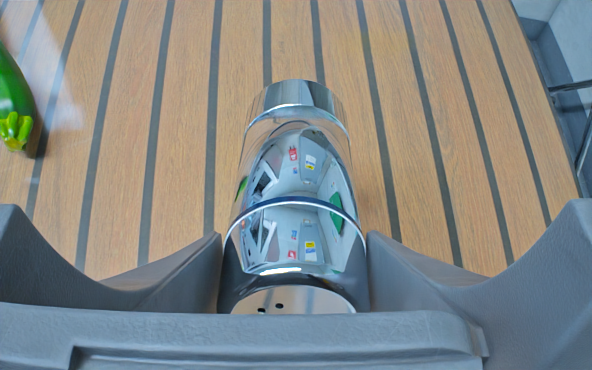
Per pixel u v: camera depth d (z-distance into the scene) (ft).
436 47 1.242
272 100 0.640
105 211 0.944
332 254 0.434
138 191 0.971
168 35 1.163
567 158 1.131
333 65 1.172
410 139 1.099
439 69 1.207
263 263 0.420
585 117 4.639
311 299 0.426
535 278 0.173
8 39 1.117
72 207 0.939
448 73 1.205
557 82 5.127
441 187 1.051
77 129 1.020
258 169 0.534
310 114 0.605
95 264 0.894
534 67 1.260
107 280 0.306
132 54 1.126
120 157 1.001
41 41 1.122
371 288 0.485
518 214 1.043
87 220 0.931
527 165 1.106
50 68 1.086
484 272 0.972
